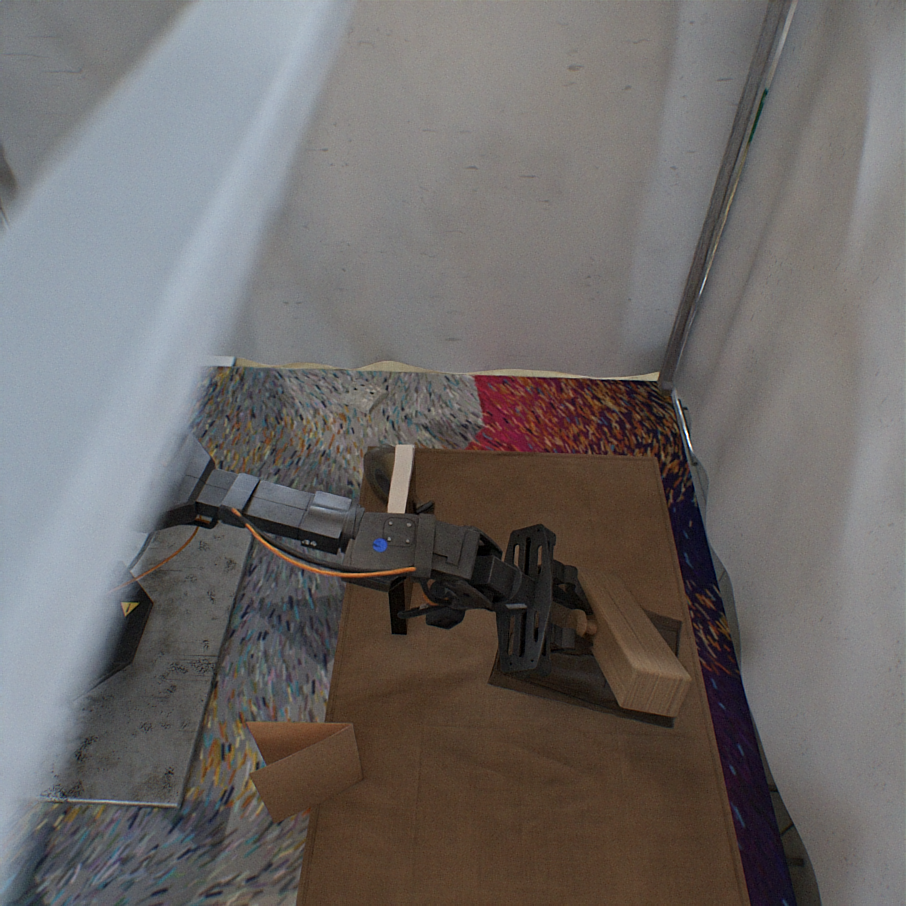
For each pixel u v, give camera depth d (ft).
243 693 2.950
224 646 3.090
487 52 3.048
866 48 2.316
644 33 2.962
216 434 3.934
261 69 0.533
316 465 3.790
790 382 2.711
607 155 3.341
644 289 3.855
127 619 3.092
